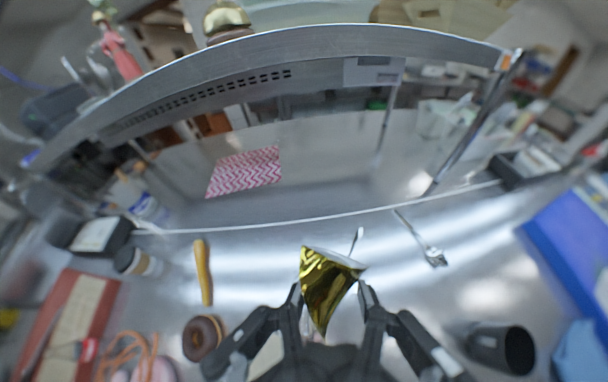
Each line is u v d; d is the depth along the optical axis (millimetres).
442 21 161
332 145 644
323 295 111
